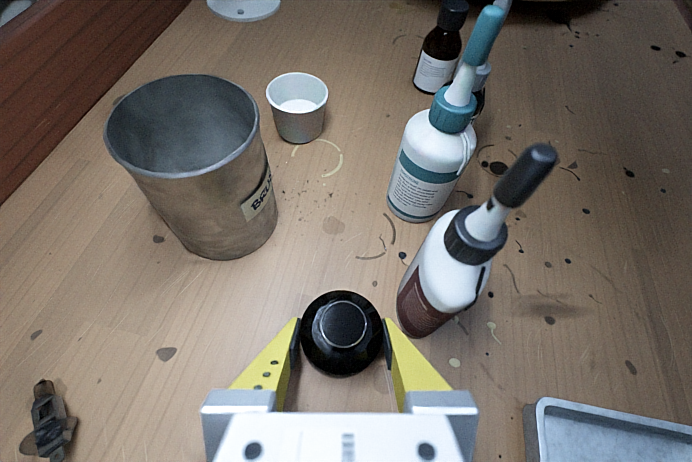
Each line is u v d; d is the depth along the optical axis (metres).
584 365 0.213
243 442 0.103
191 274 0.225
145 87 0.179
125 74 0.323
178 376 0.194
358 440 0.104
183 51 0.348
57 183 0.255
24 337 0.198
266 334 0.209
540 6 0.453
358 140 0.300
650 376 0.213
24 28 0.230
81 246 0.230
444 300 0.151
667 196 0.293
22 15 0.235
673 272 0.254
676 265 0.257
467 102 0.180
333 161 0.286
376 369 0.203
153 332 0.205
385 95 0.335
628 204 0.285
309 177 0.275
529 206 0.276
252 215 0.203
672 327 0.231
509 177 0.111
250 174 0.180
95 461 0.171
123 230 0.238
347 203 0.264
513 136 0.318
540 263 0.249
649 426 0.180
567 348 0.218
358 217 0.258
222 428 0.124
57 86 0.261
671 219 0.280
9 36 0.223
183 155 0.226
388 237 0.251
